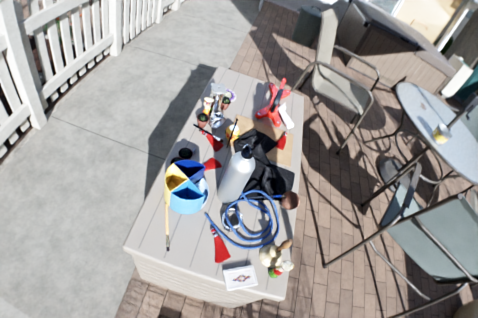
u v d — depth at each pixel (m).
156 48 2.485
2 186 1.220
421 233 0.962
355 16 3.481
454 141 1.477
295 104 1.398
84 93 1.858
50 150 1.471
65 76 1.655
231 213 0.889
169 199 0.803
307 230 1.578
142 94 1.999
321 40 1.698
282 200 0.890
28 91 1.300
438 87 3.088
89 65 1.967
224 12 3.560
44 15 1.190
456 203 0.730
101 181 1.446
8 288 0.913
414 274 1.519
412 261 1.589
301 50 3.306
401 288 1.429
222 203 0.905
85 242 1.200
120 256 1.211
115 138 1.667
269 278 0.769
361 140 2.341
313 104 2.500
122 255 1.217
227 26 3.224
